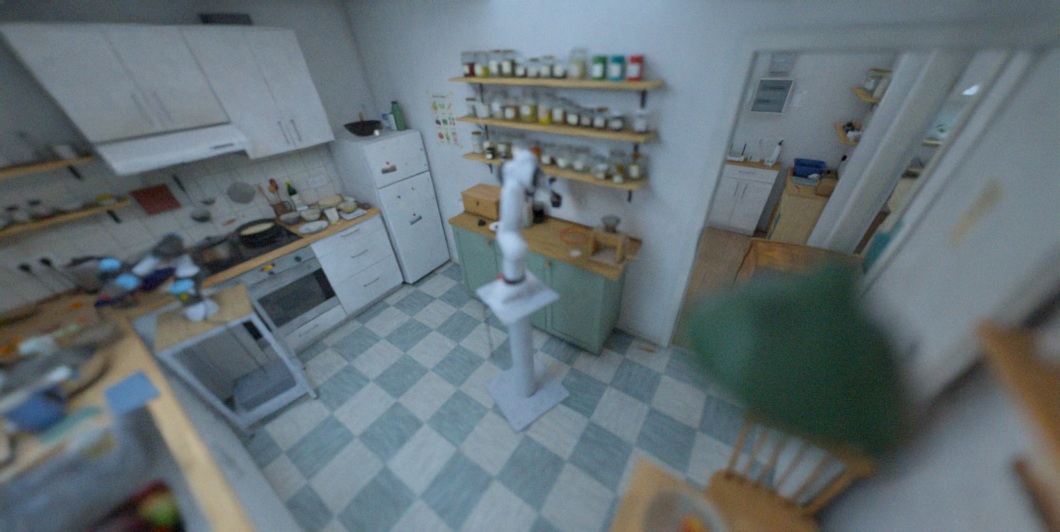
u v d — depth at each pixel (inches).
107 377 55.30
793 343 14.78
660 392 88.68
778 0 51.35
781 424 14.64
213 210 92.44
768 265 91.89
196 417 59.41
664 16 60.32
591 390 89.86
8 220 66.75
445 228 136.33
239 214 97.55
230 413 76.19
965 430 37.37
